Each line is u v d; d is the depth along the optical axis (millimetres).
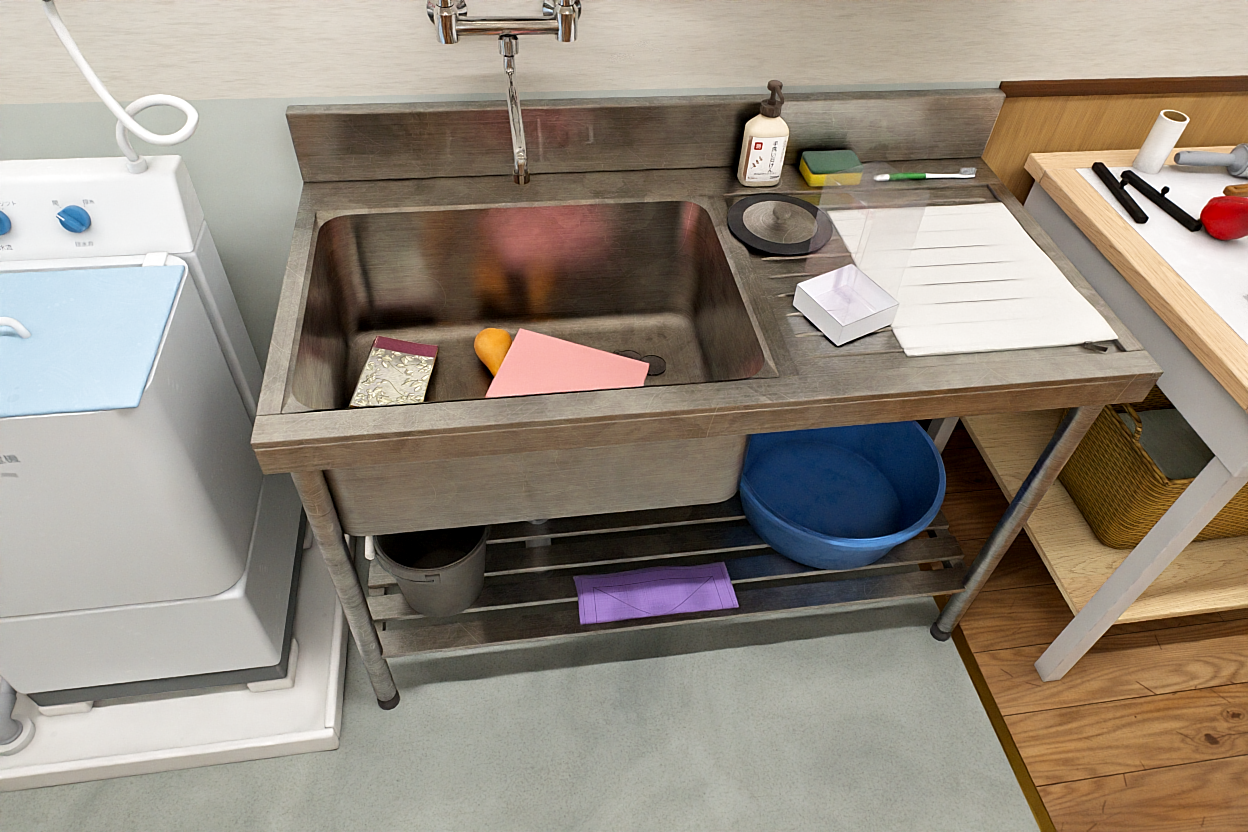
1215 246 1364
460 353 1479
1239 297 1270
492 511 1215
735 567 1610
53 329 1096
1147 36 1435
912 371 1119
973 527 1945
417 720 1568
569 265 1450
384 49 1258
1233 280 1300
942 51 1397
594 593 1542
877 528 1684
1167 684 1694
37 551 1180
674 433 1081
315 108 1289
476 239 1382
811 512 1704
